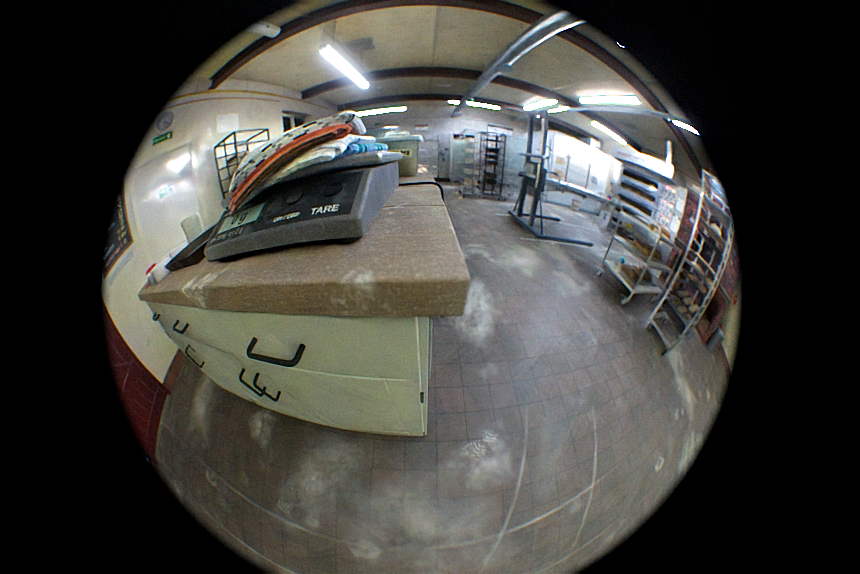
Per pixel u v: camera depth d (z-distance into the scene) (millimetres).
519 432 759
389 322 207
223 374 491
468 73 1905
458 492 560
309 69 1190
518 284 1686
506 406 883
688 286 1018
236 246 165
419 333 251
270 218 166
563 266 1952
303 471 580
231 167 1300
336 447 720
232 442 559
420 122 5015
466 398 942
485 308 1462
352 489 557
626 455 407
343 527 377
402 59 1517
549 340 1191
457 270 146
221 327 242
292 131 128
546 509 383
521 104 3176
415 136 496
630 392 724
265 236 162
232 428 631
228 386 660
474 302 1516
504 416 841
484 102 3474
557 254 2179
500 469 624
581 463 520
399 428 628
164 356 587
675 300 754
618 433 553
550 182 2009
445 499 536
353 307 159
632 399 678
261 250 202
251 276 153
